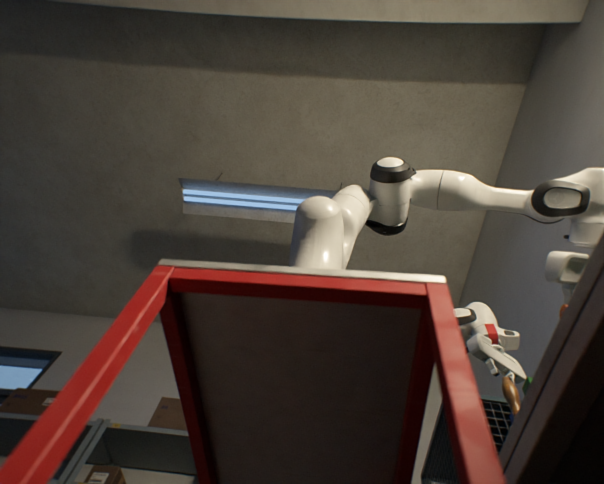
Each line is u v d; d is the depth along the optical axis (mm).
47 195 3440
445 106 2696
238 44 2658
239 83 2779
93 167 3251
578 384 514
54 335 3899
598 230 986
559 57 2224
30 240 3708
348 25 2527
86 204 3438
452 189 1104
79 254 3726
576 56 2061
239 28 2610
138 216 3437
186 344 628
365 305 562
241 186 2718
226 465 806
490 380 2698
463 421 363
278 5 2166
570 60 2111
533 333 2185
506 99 2636
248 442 760
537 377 583
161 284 533
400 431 690
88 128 3087
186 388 662
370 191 1132
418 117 2750
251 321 604
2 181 3423
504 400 1960
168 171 3186
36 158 3273
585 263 1007
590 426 594
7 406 2815
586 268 493
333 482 791
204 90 2833
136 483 2806
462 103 2675
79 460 2511
